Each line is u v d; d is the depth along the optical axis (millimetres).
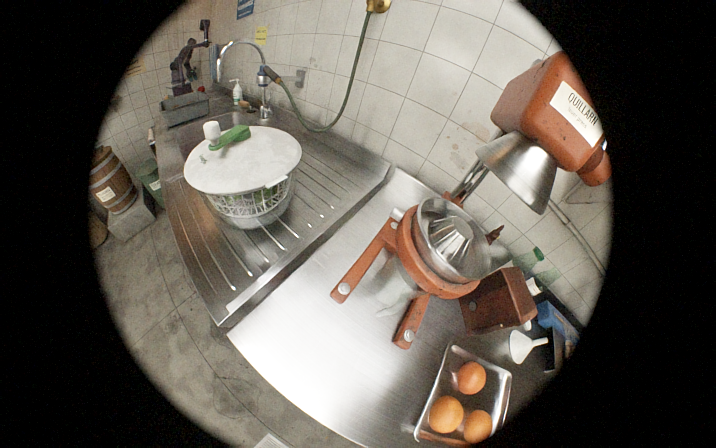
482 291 276
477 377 174
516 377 183
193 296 753
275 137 319
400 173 558
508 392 149
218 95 1008
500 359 225
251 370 606
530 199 81
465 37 233
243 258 290
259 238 331
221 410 369
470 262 181
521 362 209
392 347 242
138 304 503
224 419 337
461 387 179
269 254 314
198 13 530
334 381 185
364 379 194
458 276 142
